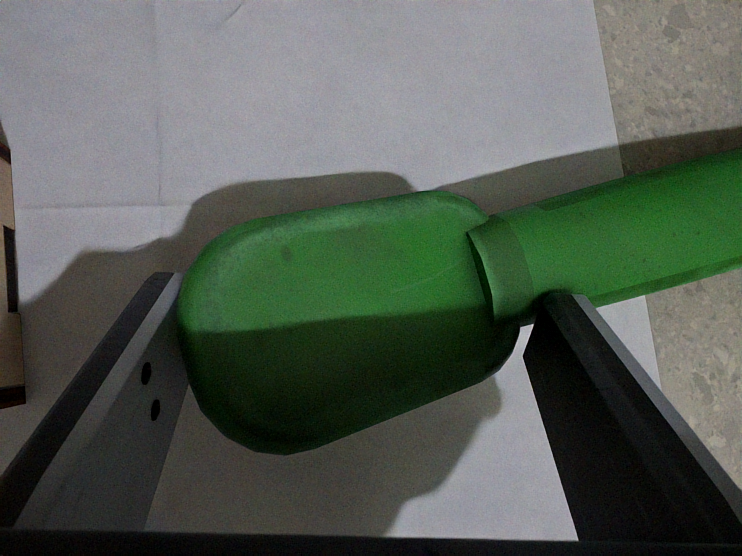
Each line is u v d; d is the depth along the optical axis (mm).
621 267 113
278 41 150
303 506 129
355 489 132
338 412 89
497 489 140
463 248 108
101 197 132
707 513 60
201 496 124
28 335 122
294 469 130
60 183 130
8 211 123
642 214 116
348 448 133
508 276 106
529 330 150
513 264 106
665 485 65
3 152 125
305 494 129
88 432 63
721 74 184
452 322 103
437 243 105
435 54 160
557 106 166
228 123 142
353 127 150
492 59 164
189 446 126
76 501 60
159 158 136
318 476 131
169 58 142
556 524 142
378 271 98
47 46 135
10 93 131
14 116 131
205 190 137
